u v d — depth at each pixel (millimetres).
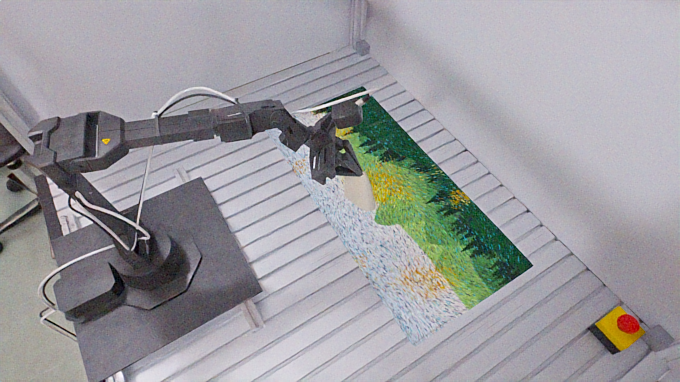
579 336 974
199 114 685
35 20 955
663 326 942
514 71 991
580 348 947
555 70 896
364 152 1253
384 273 1036
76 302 887
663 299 912
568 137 940
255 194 1160
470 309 991
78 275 921
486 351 938
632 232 906
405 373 908
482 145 1202
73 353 1590
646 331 964
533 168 1071
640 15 714
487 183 1200
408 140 1284
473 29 1044
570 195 1006
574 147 938
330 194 1165
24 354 1584
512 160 1124
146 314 930
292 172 1205
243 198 1151
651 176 817
